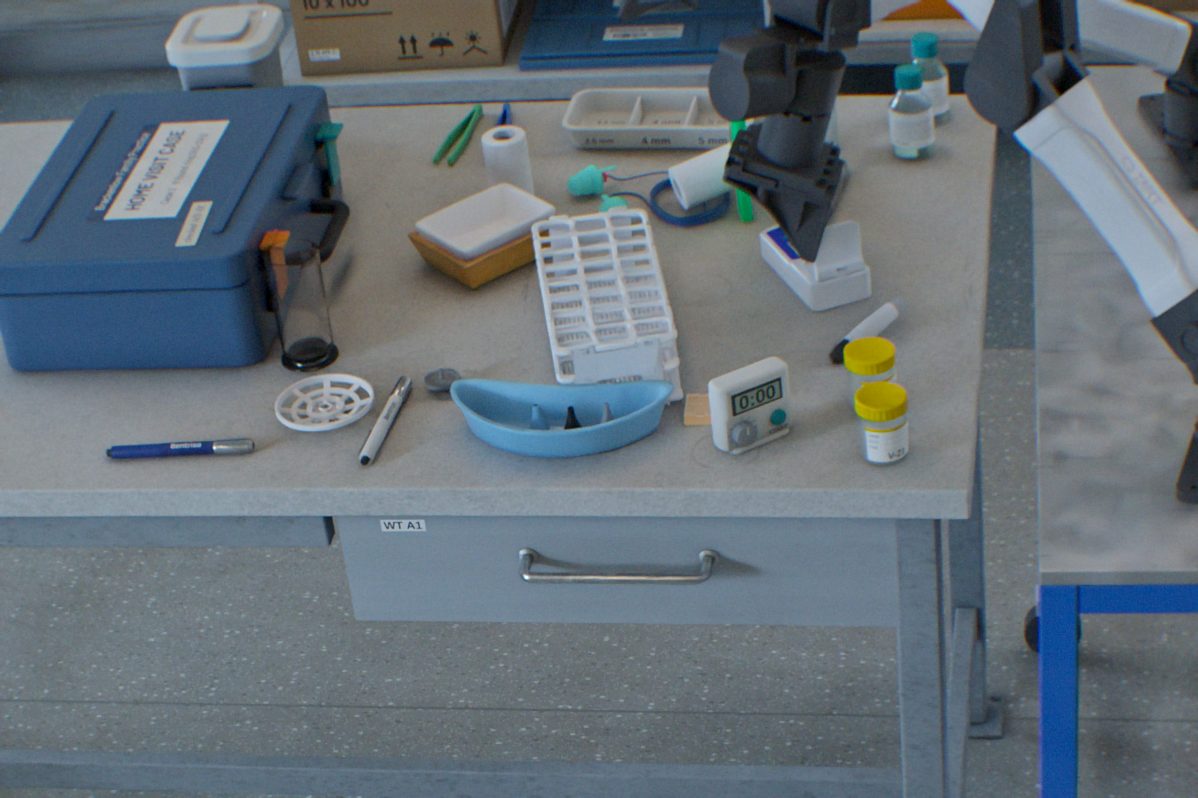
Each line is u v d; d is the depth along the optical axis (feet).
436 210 9.314
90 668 12.038
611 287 8.489
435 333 8.669
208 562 12.557
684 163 9.010
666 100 9.624
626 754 11.119
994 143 9.267
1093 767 10.688
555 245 8.732
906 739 8.347
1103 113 7.496
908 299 8.485
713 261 8.811
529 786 10.200
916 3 14.247
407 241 9.167
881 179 9.114
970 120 9.381
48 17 16.859
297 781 10.398
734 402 7.831
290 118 9.092
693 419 8.073
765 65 7.853
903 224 8.858
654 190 9.176
